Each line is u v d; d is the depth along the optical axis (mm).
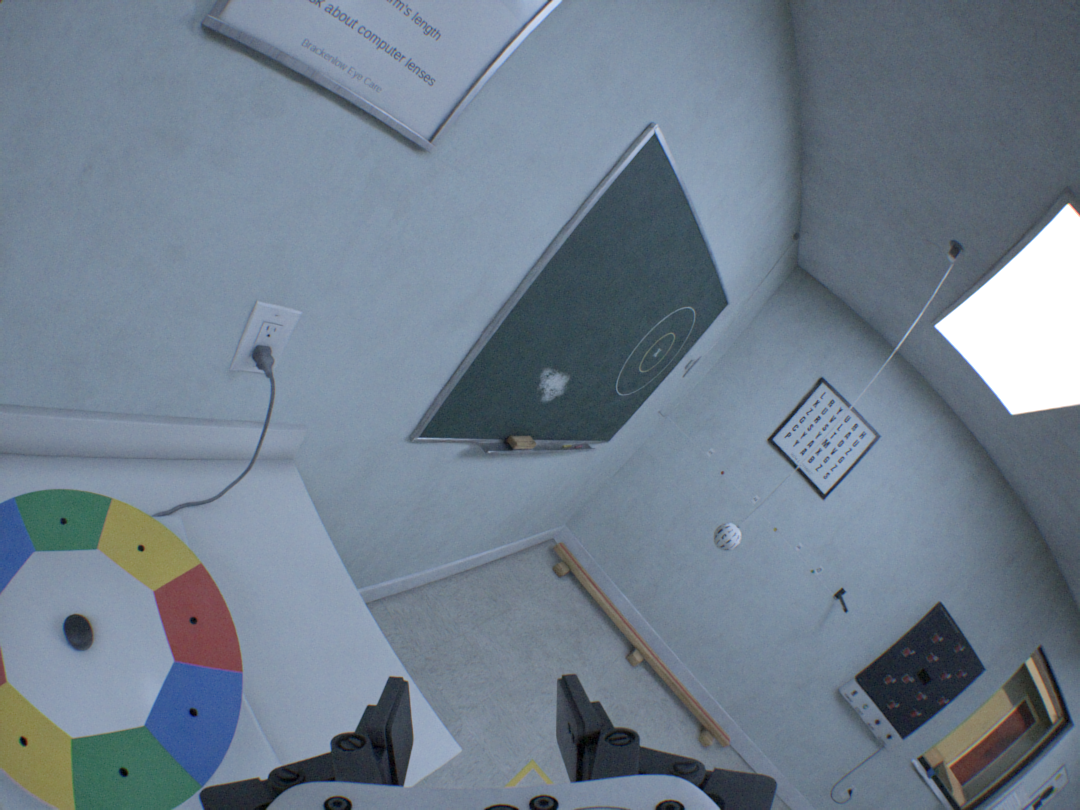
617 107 668
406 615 1713
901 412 1892
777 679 2122
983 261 784
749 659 2239
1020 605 1264
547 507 2339
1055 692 883
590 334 1216
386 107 445
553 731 1638
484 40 440
